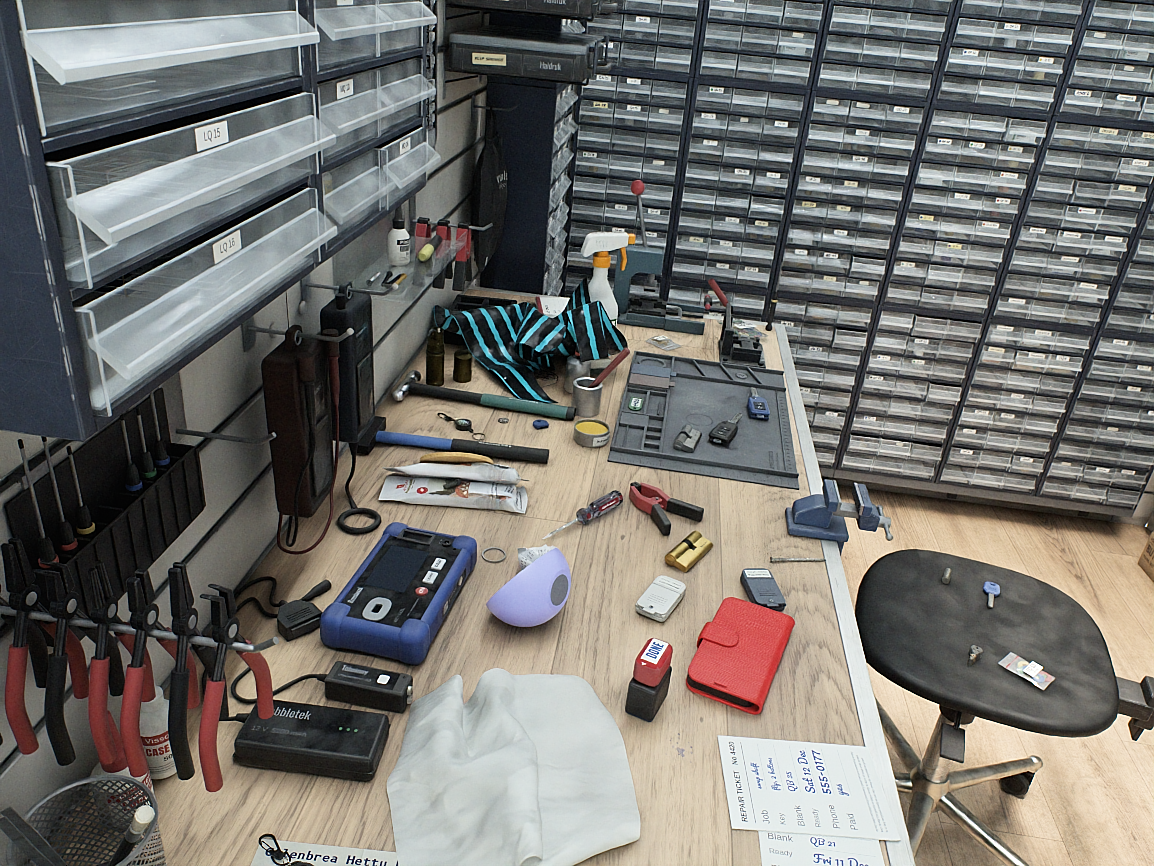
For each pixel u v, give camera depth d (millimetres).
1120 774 1954
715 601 1045
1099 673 1443
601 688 902
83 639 709
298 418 914
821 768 831
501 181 1845
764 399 1523
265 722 787
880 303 2545
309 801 754
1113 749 2019
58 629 548
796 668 954
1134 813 1861
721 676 908
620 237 1613
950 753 1363
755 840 758
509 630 968
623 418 1432
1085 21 2164
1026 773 1850
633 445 1367
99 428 445
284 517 1089
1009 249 2437
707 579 1082
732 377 1620
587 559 1097
